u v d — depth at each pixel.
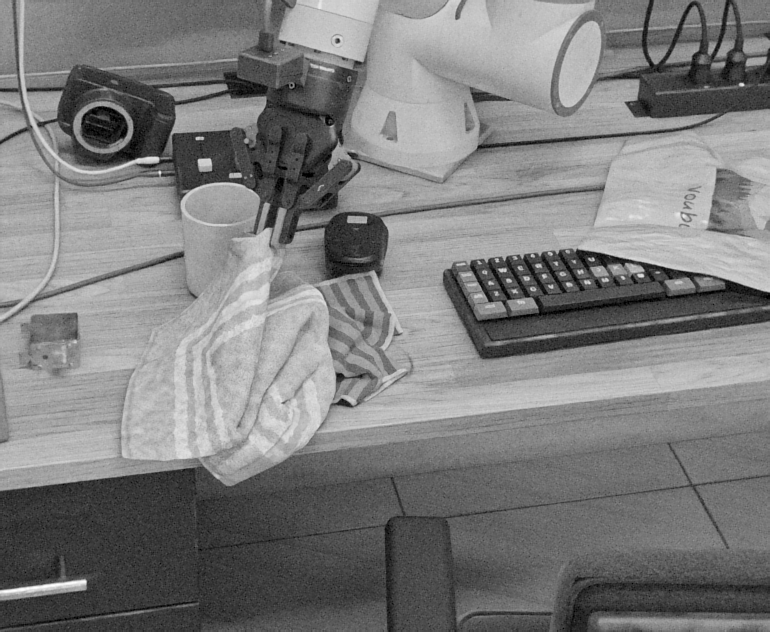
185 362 1.561
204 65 2.118
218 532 2.503
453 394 1.587
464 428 1.572
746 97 2.055
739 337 1.678
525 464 2.653
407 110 1.887
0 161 1.909
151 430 1.514
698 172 1.883
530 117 2.036
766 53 2.187
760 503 2.596
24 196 1.850
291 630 2.345
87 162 1.914
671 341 1.669
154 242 1.783
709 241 1.755
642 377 1.619
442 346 1.649
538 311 1.668
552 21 1.753
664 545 2.511
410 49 1.844
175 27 2.121
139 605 1.639
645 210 1.842
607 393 1.597
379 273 1.750
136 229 1.803
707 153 1.905
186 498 1.575
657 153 1.932
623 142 1.993
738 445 2.709
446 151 1.909
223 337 1.522
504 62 1.780
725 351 1.658
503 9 1.764
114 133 1.903
